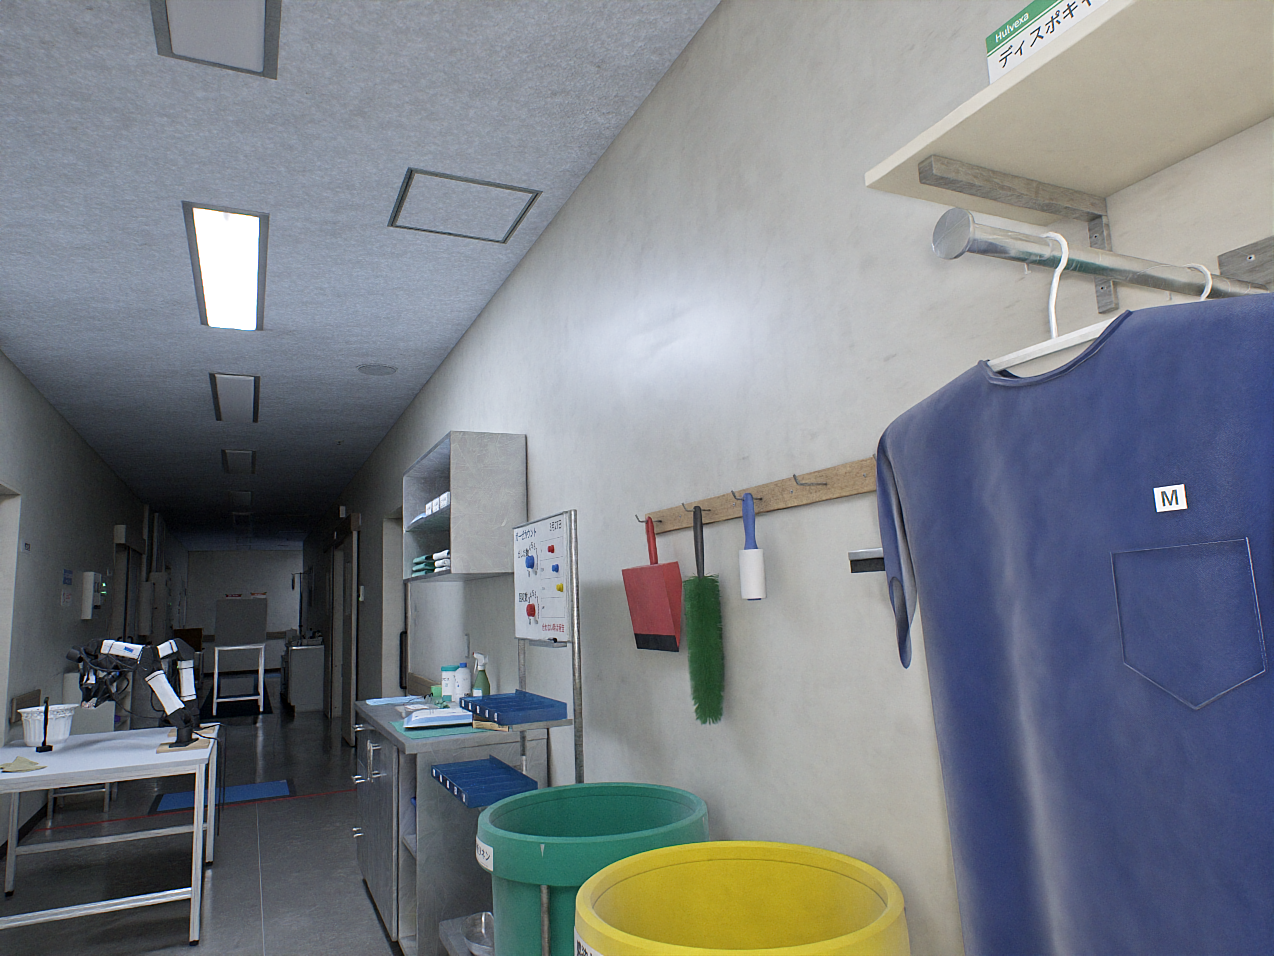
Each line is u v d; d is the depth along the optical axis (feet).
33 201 9.282
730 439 6.257
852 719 4.917
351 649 26.558
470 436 10.594
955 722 2.686
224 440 22.396
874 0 4.913
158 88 7.387
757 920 4.900
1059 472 2.354
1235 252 3.037
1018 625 2.483
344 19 6.615
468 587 13.566
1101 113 2.891
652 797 6.612
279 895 12.650
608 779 8.168
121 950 10.793
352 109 7.809
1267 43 2.545
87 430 20.577
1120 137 3.053
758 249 5.978
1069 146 3.101
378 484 23.472
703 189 6.744
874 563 4.554
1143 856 2.102
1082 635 2.274
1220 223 3.112
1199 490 2.007
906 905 4.479
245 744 27.430
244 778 21.762
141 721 32.655
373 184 9.203
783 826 5.513
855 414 4.967
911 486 2.881
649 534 7.095
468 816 9.261
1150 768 2.087
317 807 18.223
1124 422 2.183
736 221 6.264
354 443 23.494
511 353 11.662
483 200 9.646
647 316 7.643
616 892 4.623
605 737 8.264
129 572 28.970
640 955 3.601
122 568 29.430
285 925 11.428
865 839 4.787
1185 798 2.001
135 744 12.615
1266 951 1.838
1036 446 2.427
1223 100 2.841
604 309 8.591
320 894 12.621
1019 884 2.523
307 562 50.871
